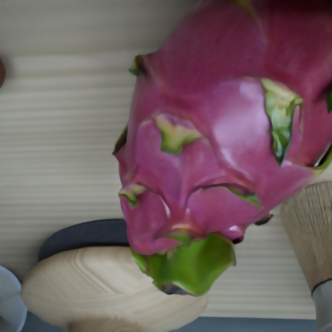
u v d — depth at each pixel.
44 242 0.330
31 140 0.262
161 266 0.163
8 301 0.367
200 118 0.148
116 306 0.284
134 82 0.229
